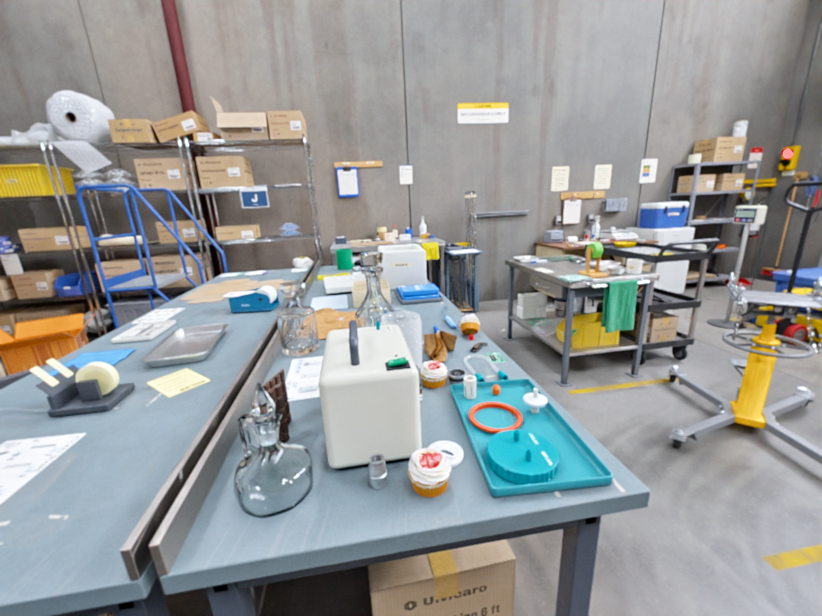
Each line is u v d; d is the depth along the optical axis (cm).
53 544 49.0
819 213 442.0
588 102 423.6
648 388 242.8
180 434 72.2
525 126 420.0
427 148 409.9
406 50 380.2
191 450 59.2
